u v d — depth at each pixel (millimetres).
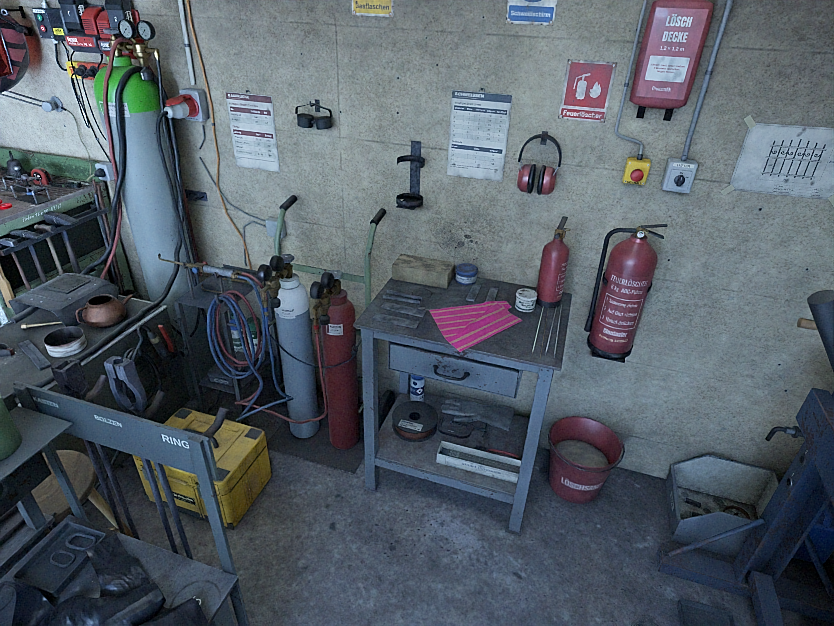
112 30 1887
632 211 1810
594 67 1632
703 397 2075
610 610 1822
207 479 873
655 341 2021
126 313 2082
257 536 2022
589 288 2000
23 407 950
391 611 1795
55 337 1884
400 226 2125
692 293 1885
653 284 1914
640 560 1988
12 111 2475
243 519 2084
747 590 1856
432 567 1937
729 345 1937
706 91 1572
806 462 1557
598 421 2292
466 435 2215
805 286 1754
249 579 1875
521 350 1679
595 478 2082
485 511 2154
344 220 2194
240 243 2434
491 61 1717
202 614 919
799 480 1579
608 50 1599
